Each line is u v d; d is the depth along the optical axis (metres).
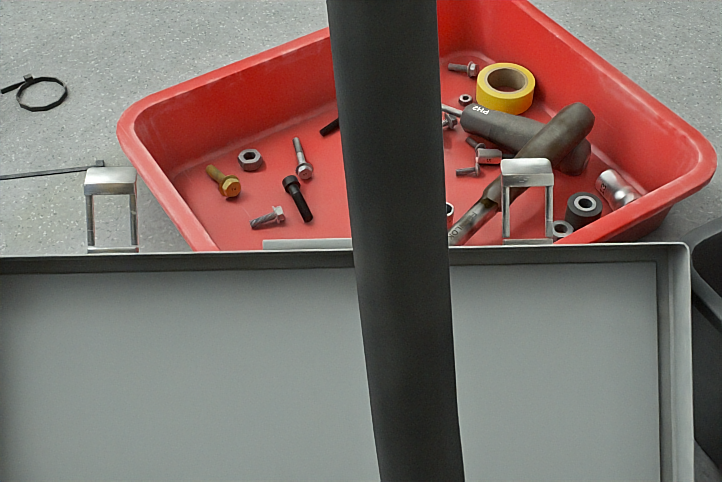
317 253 0.543
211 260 0.544
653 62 0.883
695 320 0.560
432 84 0.196
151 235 0.750
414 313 0.219
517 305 0.541
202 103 0.775
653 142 0.748
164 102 0.756
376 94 0.192
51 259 0.543
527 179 0.522
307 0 0.954
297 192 0.760
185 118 0.774
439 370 0.230
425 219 0.208
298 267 0.544
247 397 0.541
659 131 0.740
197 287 0.541
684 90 0.856
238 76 0.780
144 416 0.541
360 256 0.218
